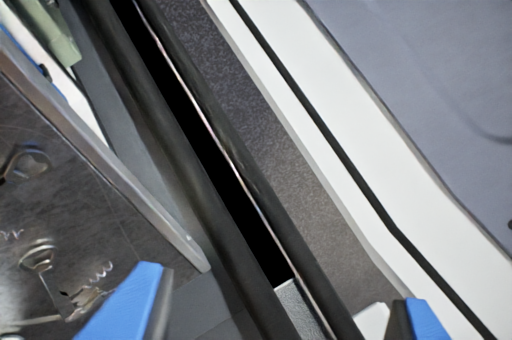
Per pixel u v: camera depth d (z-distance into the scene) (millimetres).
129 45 959
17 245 585
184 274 760
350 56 925
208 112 894
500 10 927
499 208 800
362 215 841
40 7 811
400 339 113
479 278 782
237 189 857
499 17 922
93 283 687
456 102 879
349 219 872
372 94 909
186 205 865
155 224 658
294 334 744
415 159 859
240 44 981
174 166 864
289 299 785
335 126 899
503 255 788
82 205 585
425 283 792
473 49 908
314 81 933
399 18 950
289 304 782
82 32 1017
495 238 789
